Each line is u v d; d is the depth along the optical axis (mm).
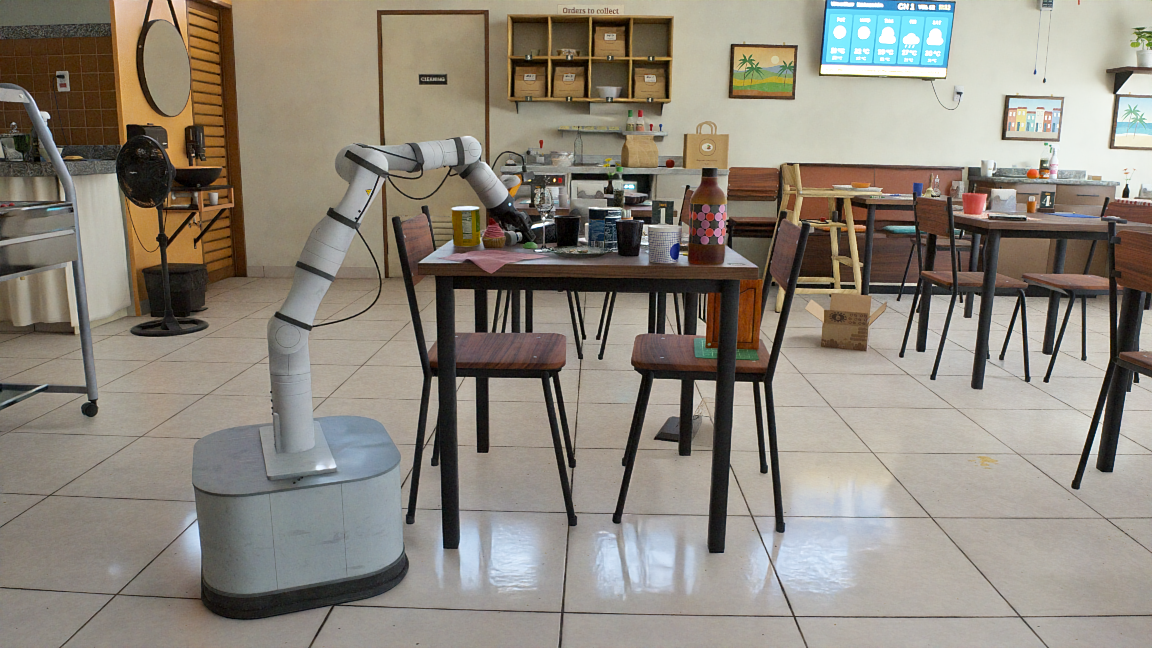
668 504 2380
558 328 4723
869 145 6170
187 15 5393
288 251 6458
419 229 2317
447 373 1996
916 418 3173
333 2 6049
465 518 2273
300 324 1837
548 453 2773
